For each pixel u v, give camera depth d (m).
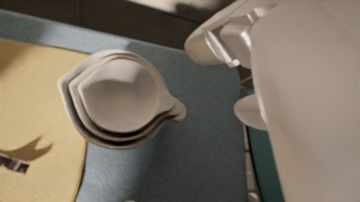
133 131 0.216
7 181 0.218
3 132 0.227
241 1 0.099
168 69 0.330
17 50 0.252
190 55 0.137
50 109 0.251
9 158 0.217
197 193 0.299
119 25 0.482
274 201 0.333
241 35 0.079
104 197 0.251
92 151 0.258
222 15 0.103
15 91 0.241
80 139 0.256
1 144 0.224
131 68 0.242
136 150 0.280
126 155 0.273
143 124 0.220
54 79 0.261
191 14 0.447
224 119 0.349
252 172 0.362
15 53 0.250
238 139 0.351
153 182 0.279
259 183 0.355
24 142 0.232
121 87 0.255
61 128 0.250
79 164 0.248
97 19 0.462
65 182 0.238
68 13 0.442
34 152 0.234
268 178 0.340
